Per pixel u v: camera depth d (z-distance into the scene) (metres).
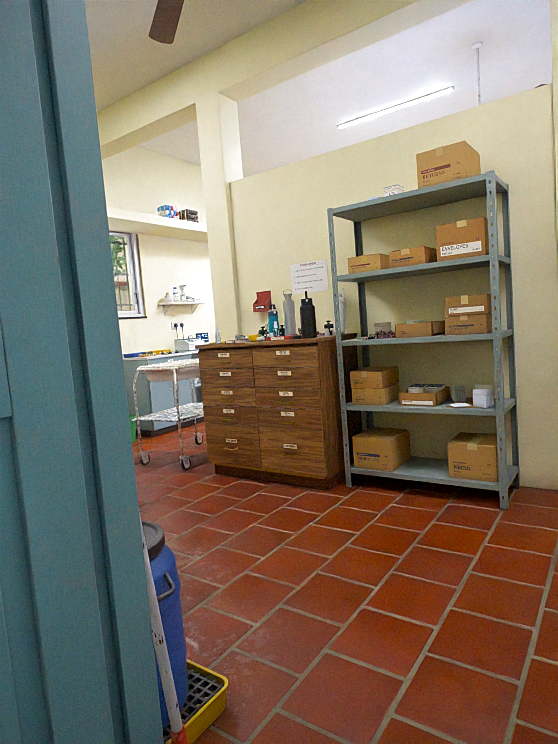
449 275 2.849
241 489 3.090
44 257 0.632
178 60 3.680
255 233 3.608
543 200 2.535
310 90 4.326
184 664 1.256
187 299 5.723
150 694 0.795
